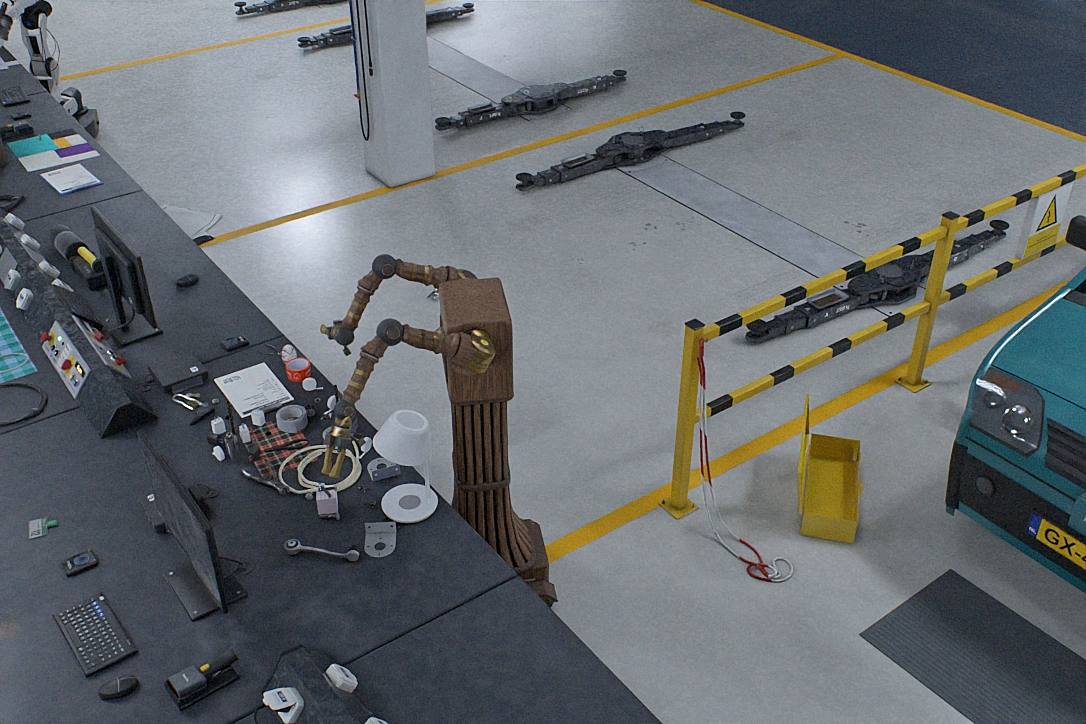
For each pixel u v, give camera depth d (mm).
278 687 3091
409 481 3879
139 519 3725
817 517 5019
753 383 5172
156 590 3458
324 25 11174
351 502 3791
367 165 8286
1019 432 4553
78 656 3222
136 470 3934
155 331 4656
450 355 3828
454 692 3132
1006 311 6675
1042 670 4445
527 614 3371
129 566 3544
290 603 3411
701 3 11727
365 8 7409
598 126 9023
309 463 3962
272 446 4038
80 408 4236
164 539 3645
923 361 5975
